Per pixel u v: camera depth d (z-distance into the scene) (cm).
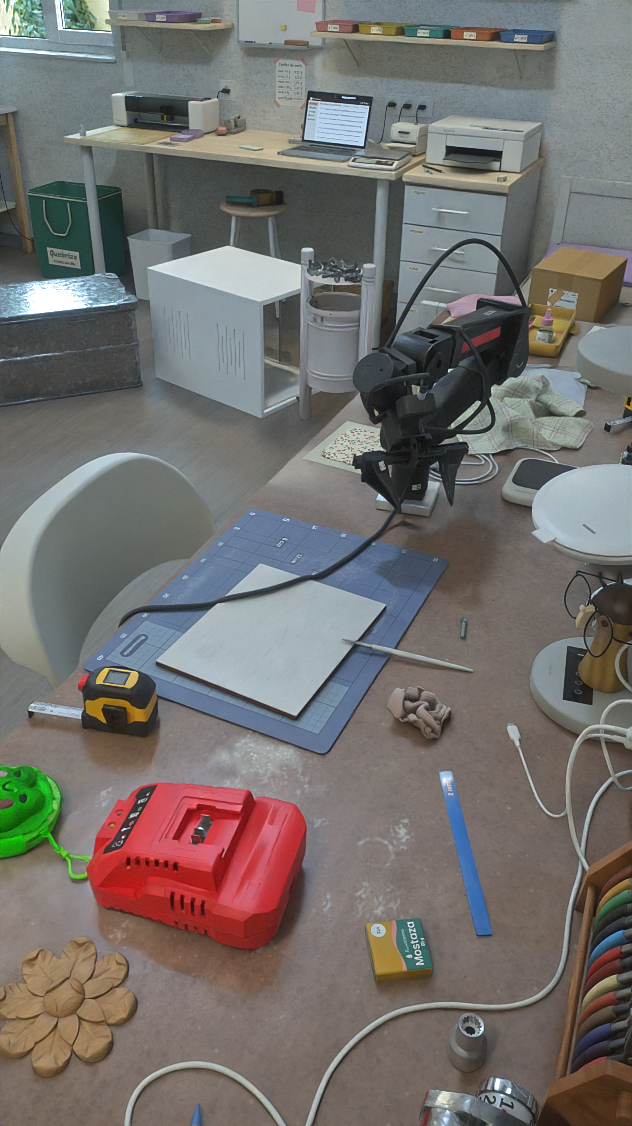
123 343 357.2
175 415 347.7
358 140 391.1
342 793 96.6
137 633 117.8
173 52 438.8
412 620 121.8
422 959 79.1
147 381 374.3
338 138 394.8
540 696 107.1
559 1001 77.9
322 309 326.1
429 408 122.6
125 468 141.3
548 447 164.3
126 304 348.2
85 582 134.7
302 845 85.5
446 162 372.6
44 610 122.7
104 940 81.7
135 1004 76.2
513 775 99.3
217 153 387.0
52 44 476.6
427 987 78.7
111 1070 72.3
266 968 79.8
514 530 141.8
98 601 138.5
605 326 221.6
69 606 130.3
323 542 137.0
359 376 127.7
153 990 77.9
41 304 344.9
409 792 97.0
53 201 458.7
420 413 123.5
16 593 119.5
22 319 335.6
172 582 127.5
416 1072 72.7
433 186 361.4
